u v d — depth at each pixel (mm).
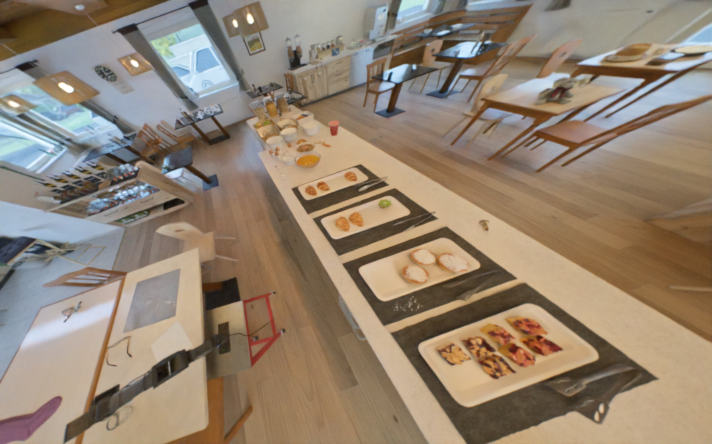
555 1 2681
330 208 986
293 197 1109
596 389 434
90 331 1112
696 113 1827
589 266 1267
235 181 2960
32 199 2007
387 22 3619
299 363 1295
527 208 1616
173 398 816
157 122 3935
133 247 2504
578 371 457
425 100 3204
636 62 1555
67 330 1154
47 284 1328
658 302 1089
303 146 1327
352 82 4081
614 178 1608
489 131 2343
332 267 777
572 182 1671
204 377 844
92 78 2996
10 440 842
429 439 447
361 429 1043
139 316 1111
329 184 1095
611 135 1445
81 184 2137
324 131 1537
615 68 1594
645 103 2053
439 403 475
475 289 591
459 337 543
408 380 518
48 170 3096
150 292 1204
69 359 1030
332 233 865
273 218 2246
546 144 2008
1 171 1909
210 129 4480
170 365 661
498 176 1891
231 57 3298
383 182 1010
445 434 446
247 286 1757
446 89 3128
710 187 1399
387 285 676
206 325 1057
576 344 480
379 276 702
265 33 3197
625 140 1818
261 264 1875
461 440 436
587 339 486
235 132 4270
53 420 859
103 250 2613
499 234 707
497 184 1835
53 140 3373
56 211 2113
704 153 1567
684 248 1214
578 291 554
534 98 1563
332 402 1137
